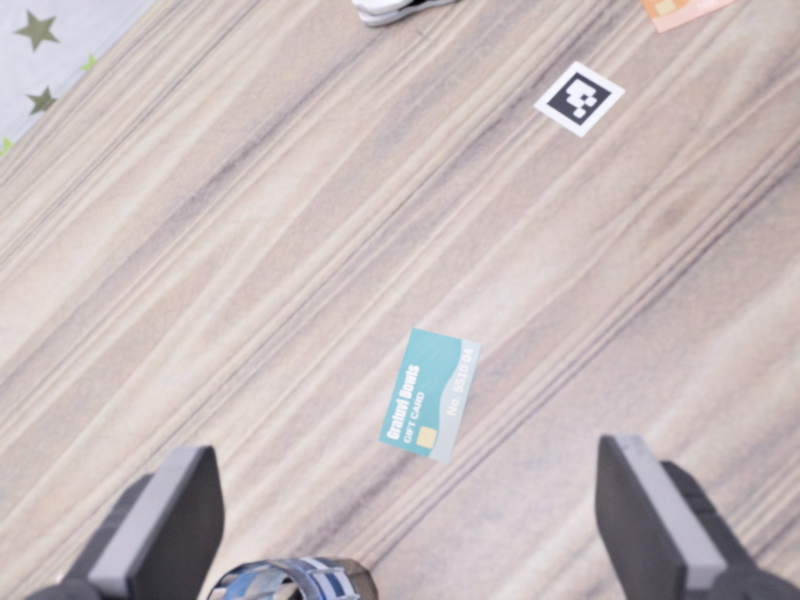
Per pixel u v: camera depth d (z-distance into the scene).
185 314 0.533
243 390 0.493
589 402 0.408
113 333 0.552
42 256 0.609
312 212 0.523
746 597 0.077
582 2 0.500
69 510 0.511
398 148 0.515
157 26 0.656
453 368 0.443
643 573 0.099
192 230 0.558
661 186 0.436
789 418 0.370
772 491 0.362
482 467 0.418
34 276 0.604
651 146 0.447
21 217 0.635
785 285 0.392
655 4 0.478
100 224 0.597
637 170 0.445
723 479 0.372
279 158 0.551
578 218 0.448
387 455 0.441
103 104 0.646
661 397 0.396
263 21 0.608
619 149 0.454
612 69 0.474
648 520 0.096
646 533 0.097
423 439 0.435
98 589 0.089
